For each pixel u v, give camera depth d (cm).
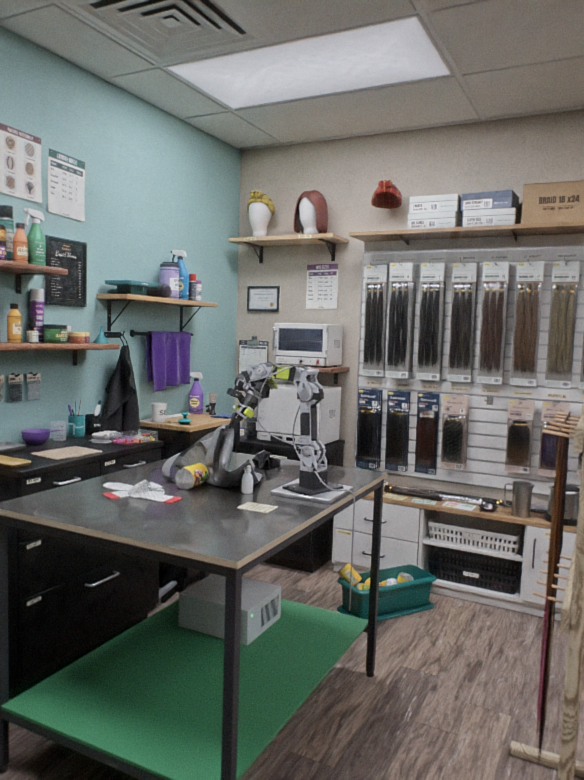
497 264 337.1
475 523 355.6
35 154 272.8
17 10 241.1
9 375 266.9
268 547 163.0
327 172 389.8
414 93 308.4
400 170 368.7
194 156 372.9
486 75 284.6
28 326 267.5
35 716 188.2
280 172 404.7
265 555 164.0
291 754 209.0
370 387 385.0
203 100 327.2
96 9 236.8
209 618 241.6
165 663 220.5
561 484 178.0
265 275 414.8
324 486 214.6
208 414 373.9
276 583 351.2
